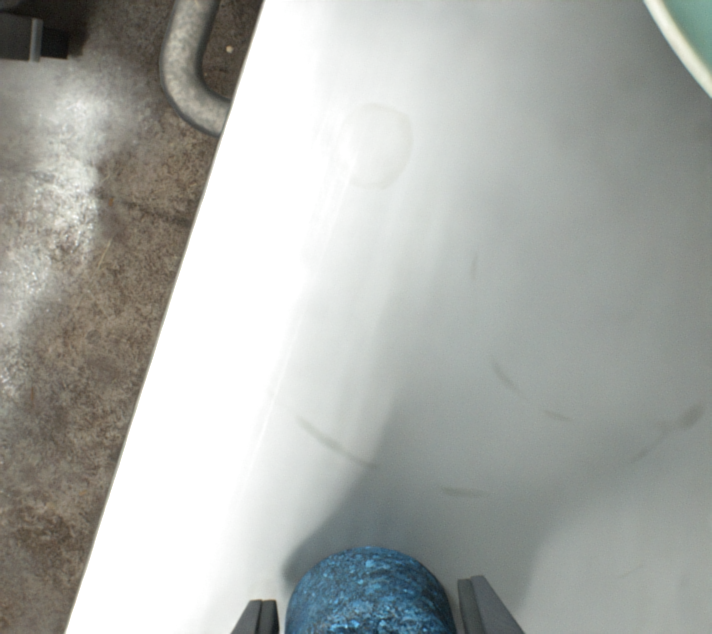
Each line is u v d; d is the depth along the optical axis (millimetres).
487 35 162
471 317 169
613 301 170
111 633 178
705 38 146
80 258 1070
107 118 1046
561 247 168
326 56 162
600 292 169
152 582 176
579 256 168
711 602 179
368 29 161
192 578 176
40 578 1130
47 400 1096
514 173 166
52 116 1044
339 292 168
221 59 1038
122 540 175
